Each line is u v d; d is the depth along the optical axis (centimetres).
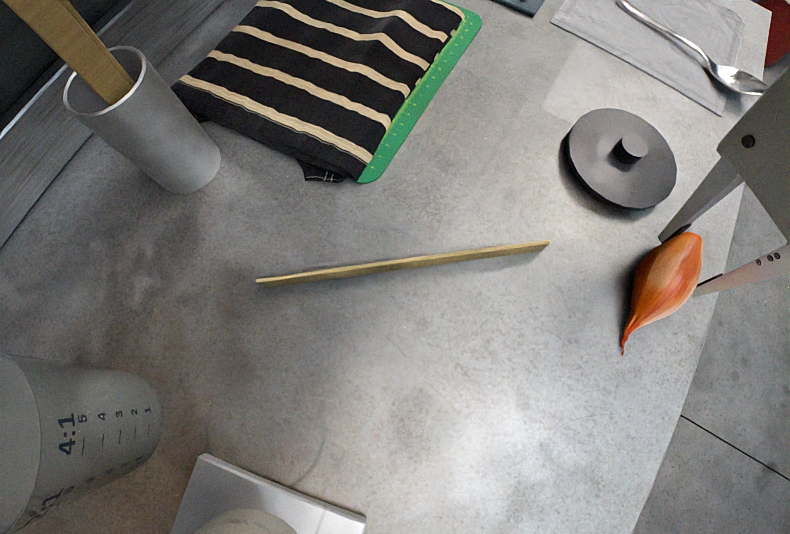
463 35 31.5
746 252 124.5
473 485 22.0
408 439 22.7
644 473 22.1
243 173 27.7
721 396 110.4
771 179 12.6
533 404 23.3
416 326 24.7
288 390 23.5
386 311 24.9
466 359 24.1
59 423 14.1
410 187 27.5
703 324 24.8
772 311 118.4
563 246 26.3
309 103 28.4
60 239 26.2
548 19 32.8
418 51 29.6
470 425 23.0
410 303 25.1
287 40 30.1
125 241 26.2
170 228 26.5
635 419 23.0
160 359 23.9
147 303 24.9
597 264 26.0
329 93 28.6
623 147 25.7
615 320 24.9
